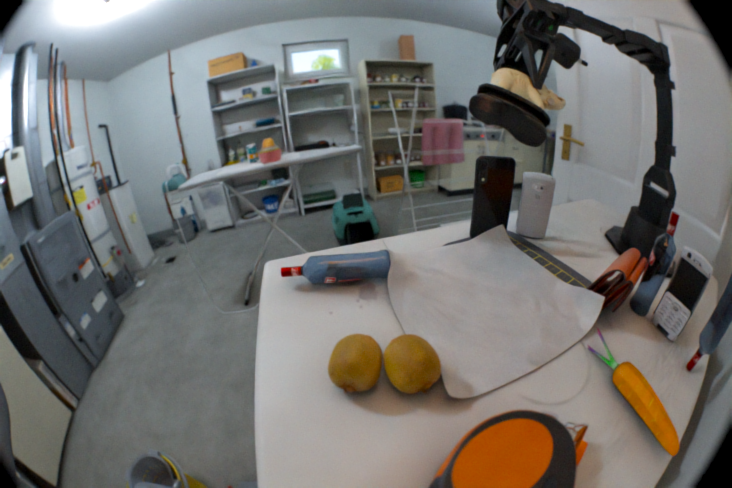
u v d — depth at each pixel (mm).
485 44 2708
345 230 2470
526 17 171
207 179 1212
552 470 82
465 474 102
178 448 720
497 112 223
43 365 541
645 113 343
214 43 2049
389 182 3170
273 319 307
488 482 93
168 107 2248
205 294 1767
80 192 1238
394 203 3079
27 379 354
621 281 189
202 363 1188
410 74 2792
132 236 2053
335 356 208
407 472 140
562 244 388
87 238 1289
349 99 2813
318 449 164
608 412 123
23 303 498
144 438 711
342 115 2891
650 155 381
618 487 53
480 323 264
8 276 396
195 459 693
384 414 190
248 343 1330
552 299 270
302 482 137
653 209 262
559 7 182
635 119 396
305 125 2846
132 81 1889
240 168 1317
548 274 315
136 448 645
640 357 150
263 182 2824
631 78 337
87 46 777
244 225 2917
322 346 265
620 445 87
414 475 137
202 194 2644
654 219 261
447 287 328
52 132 737
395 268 354
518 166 3135
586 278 290
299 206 3310
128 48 1298
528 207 397
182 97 2254
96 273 1257
